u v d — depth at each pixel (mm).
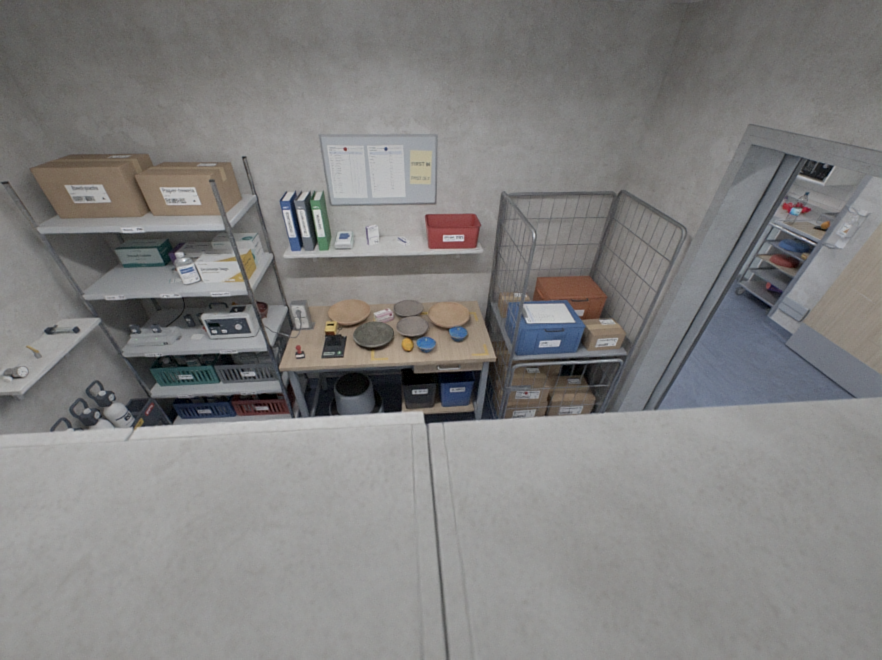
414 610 278
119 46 1780
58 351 1811
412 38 1851
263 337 2398
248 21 1762
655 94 2093
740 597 287
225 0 1711
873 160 1144
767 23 1465
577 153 2256
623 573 300
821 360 3504
